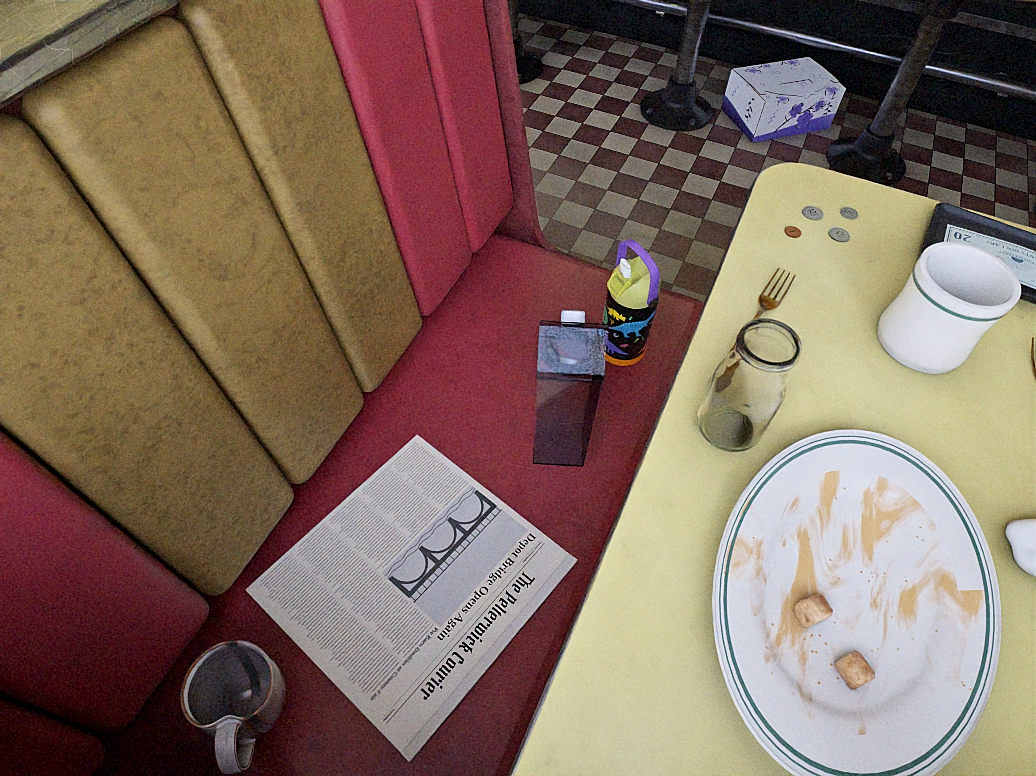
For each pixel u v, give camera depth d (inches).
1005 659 18.75
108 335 20.26
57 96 17.34
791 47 91.74
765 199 31.10
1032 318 26.85
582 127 86.13
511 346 40.22
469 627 29.98
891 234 29.80
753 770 17.02
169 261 21.56
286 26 23.34
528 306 42.22
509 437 36.36
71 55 16.46
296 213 26.31
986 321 22.40
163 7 18.32
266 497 28.91
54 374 19.02
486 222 40.97
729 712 17.85
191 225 21.96
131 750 26.89
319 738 27.36
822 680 18.04
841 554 20.24
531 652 29.61
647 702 17.97
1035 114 84.59
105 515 23.09
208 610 27.65
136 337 21.17
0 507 18.53
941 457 22.79
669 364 39.61
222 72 21.80
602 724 17.63
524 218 45.40
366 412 37.17
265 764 26.73
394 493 33.93
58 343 18.90
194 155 21.37
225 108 22.31
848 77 91.38
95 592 22.13
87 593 21.85
